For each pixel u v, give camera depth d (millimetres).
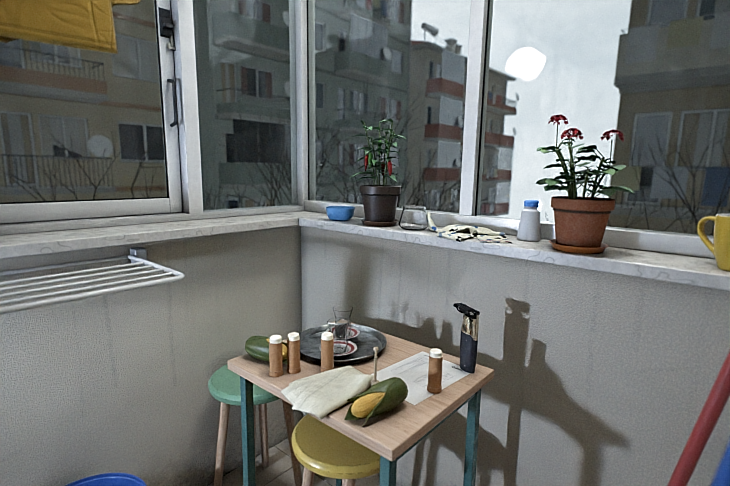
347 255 1586
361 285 1558
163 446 1406
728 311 894
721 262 848
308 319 1775
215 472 1476
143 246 1280
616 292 1023
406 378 1071
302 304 1789
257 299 1617
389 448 804
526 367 1189
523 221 1154
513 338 1204
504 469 1271
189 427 1469
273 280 1664
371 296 1533
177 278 1005
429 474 1456
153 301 1322
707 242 898
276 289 1681
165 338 1366
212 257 1455
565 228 1006
